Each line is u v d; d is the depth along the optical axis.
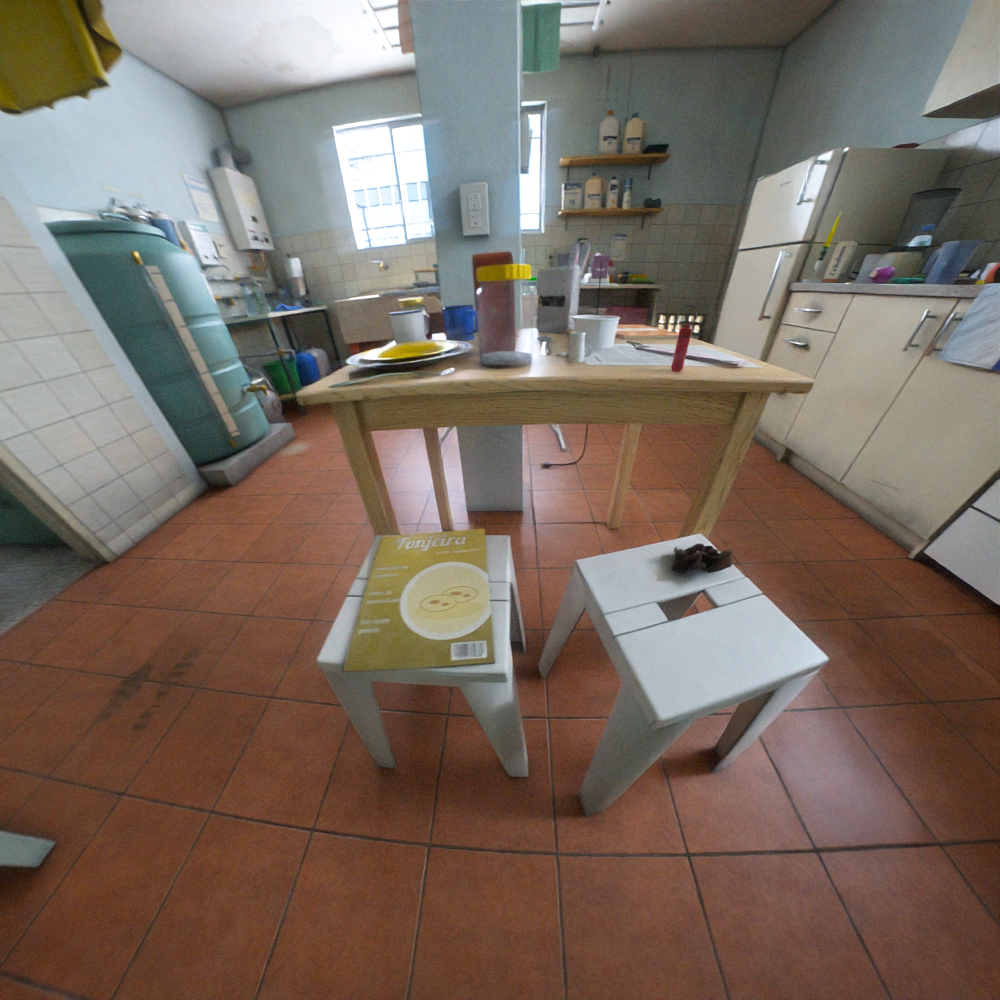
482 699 0.435
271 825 0.559
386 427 0.540
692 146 2.199
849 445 1.225
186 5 1.333
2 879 0.473
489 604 0.471
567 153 2.287
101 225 1.145
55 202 1.316
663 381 0.424
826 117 1.631
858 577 0.972
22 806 0.563
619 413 0.504
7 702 0.745
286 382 2.647
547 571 1.107
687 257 2.658
